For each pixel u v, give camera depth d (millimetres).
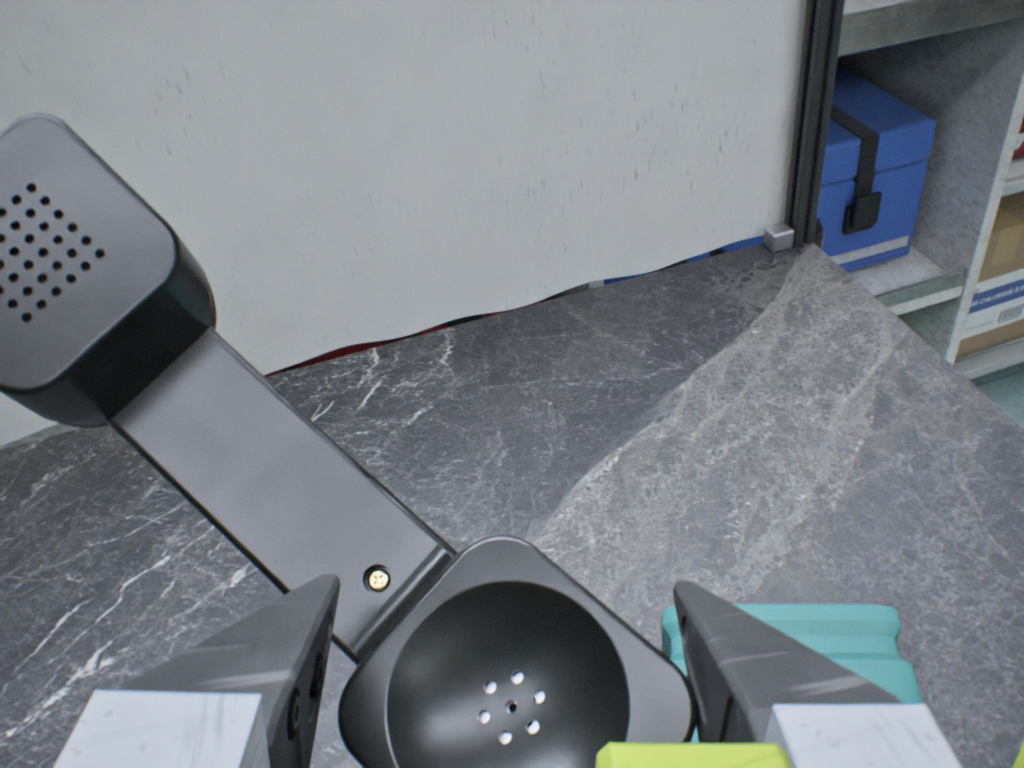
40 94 511
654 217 707
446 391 645
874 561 498
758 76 669
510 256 685
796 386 615
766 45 654
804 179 705
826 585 488
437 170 628
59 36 494
